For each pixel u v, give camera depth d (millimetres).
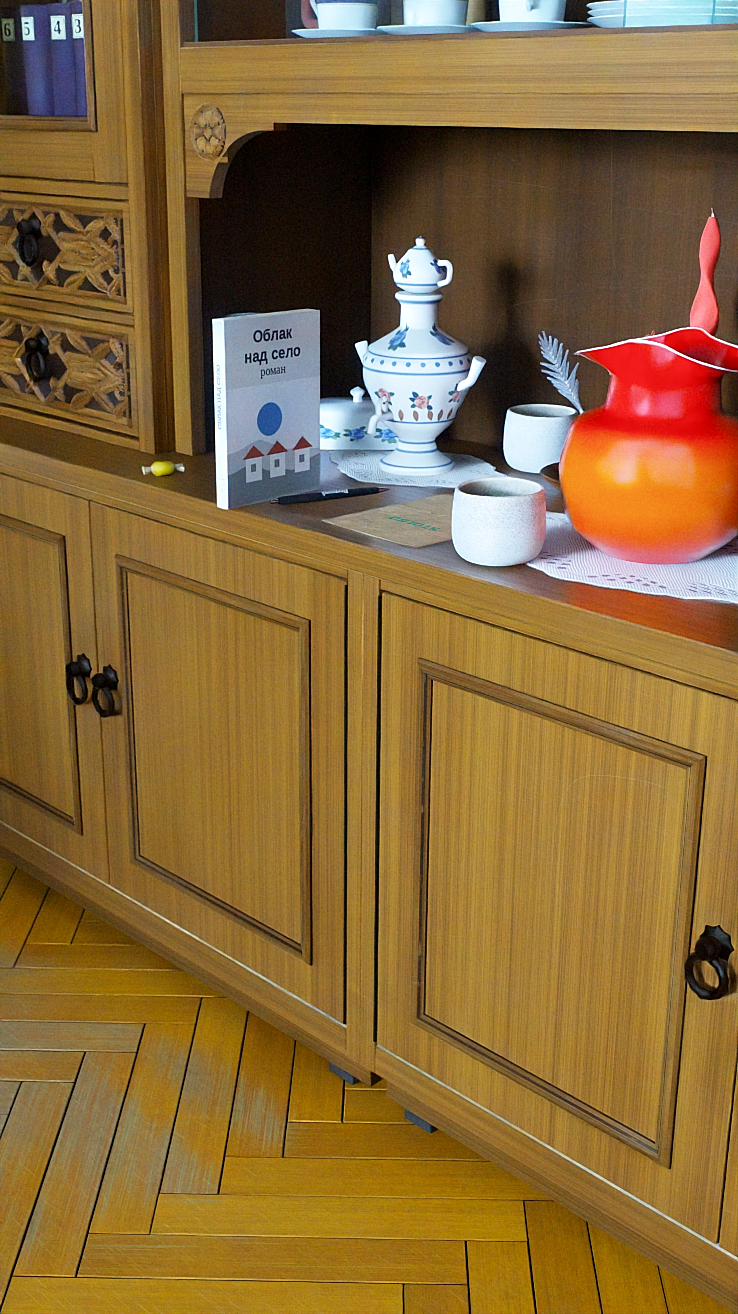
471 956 1496
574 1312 1409
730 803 1231
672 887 1294
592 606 1293
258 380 1578
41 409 1990
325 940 1660
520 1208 1541
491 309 1846
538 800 1383
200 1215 1528
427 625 1434
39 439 1915
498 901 1451
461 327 1887
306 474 1659
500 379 1861
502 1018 1484
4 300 1993
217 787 1741
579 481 1376
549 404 1816
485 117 1406
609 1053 1392
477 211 1827
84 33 1736
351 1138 1643
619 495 1348
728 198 1585
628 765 1298
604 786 1323
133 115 1716
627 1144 1392
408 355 1682
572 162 1714
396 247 1934
